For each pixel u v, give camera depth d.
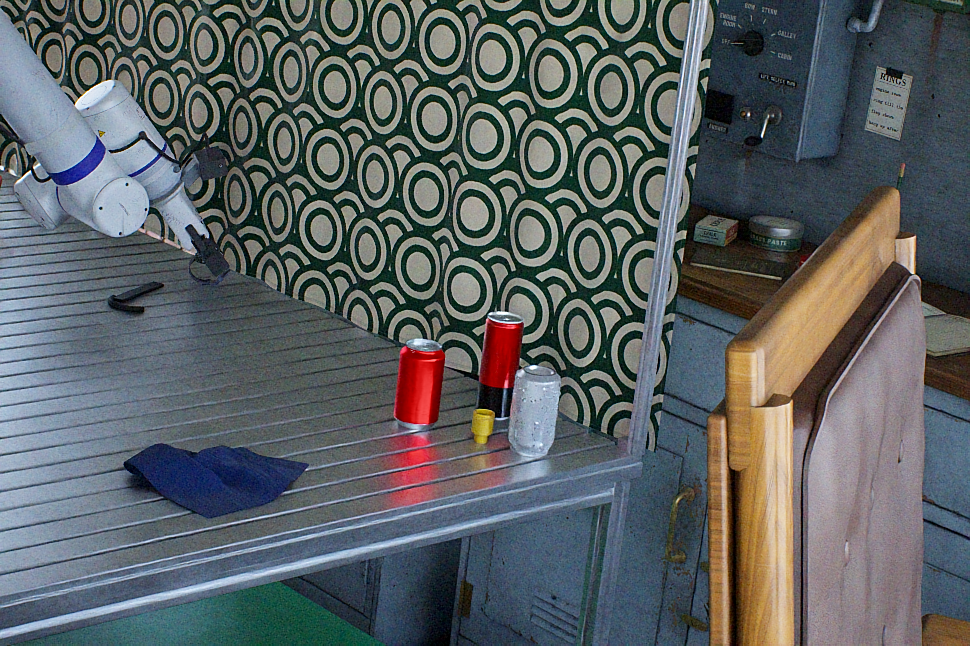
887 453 1.437
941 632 1.679
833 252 1.382
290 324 3.588
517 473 3.025
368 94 3.554
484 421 3.112
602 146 3.180
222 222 3.905
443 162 3.443
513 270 3.341
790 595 1.195
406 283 3.534
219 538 2.678
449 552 4.082
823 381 1.273
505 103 3.317
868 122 3.667
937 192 3.582
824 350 1.335
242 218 3.830
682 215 3.084
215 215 3.914
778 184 3.825
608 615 3.228
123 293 3.624
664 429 3.517
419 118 3.462
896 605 1.515
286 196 3.730
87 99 3.582
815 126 3.651
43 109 3.309
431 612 4.095
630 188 3.141
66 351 3.316
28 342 3.337
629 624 3.619
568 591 3.718
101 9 4.101
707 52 3.014
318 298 3.709
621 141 3.143
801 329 1.260
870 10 3.640
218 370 3.312
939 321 3.324
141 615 3.581
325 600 4.100
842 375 1.289
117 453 2.932
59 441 2.939
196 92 3.895
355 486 2.904
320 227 3.681
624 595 3.620
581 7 3.179
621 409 3.208
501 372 3.210
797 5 3.600
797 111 3.625
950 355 3.167
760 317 1.212
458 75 3.395
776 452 1.169
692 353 3.454
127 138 3.574
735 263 3.544
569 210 3.251
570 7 3.191
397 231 3.530
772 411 1.163
